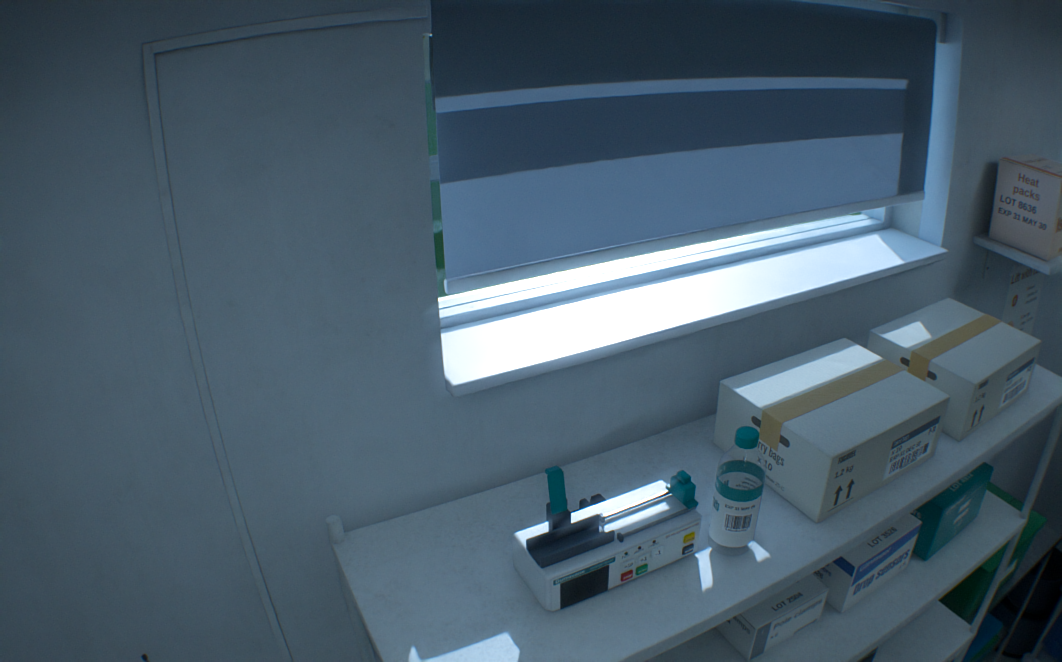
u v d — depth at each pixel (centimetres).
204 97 82.3
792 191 142.5
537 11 104.7
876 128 148.6
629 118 118.9
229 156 86.7
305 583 115.4
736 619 134.2
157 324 89.5
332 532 108.9
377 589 101.1
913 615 138.9
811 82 134.9
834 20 132.2
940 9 138.3
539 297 137.3
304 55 86.5
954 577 146.4
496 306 133.7
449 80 102.7
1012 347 135.0
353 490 113.4
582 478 125.3
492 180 111.8
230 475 100.9
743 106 129.0
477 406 118.6
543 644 91.9
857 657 131.3
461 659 89.5
